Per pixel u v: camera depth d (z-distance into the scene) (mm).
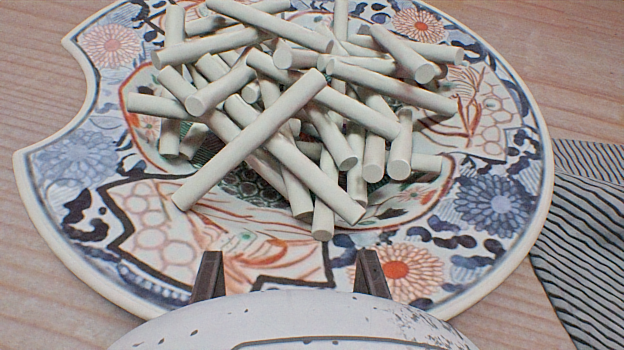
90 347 160
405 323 54
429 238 156
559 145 256
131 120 189
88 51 206
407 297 135
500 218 161
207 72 186
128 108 162
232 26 254
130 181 162
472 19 365
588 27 377
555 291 190
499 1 394
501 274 141
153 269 134
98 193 153
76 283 176
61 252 131
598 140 272
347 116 177
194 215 156
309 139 227
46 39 286
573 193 207
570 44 353
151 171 172
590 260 202
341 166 168
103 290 124
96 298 172
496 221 160
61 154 162
